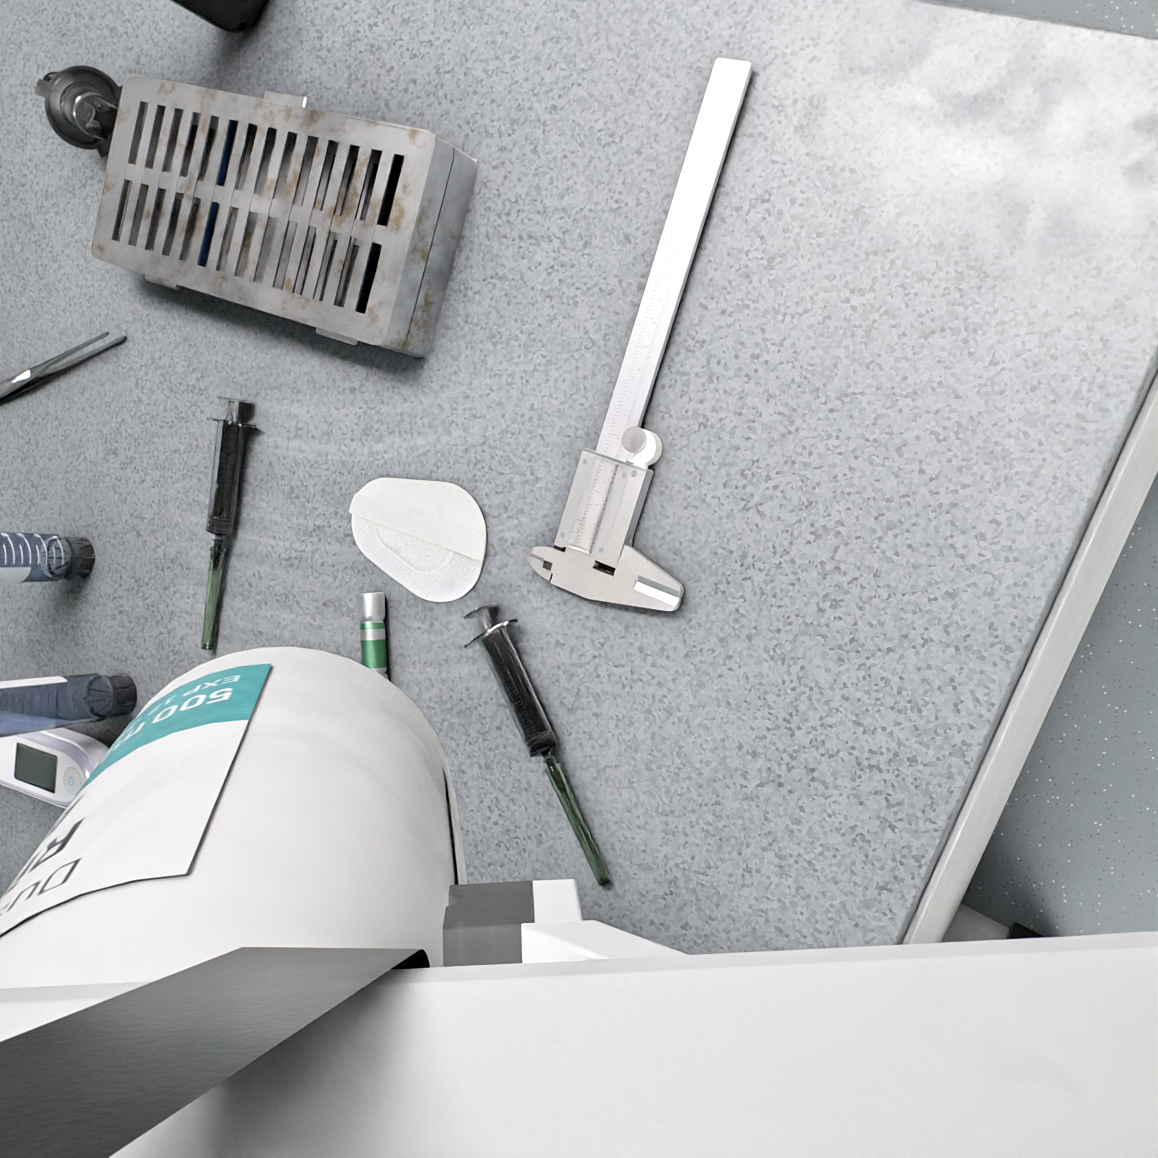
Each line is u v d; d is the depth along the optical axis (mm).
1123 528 792
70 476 630
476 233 498
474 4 496
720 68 436
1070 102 384
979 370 400
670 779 461
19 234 645
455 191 489
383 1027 66
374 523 528
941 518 408
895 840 418
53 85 570
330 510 542
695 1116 55
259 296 515
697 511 452
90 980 102
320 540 545
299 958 75
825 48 423
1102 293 381
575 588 471
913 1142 53
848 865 427
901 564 415
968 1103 56
